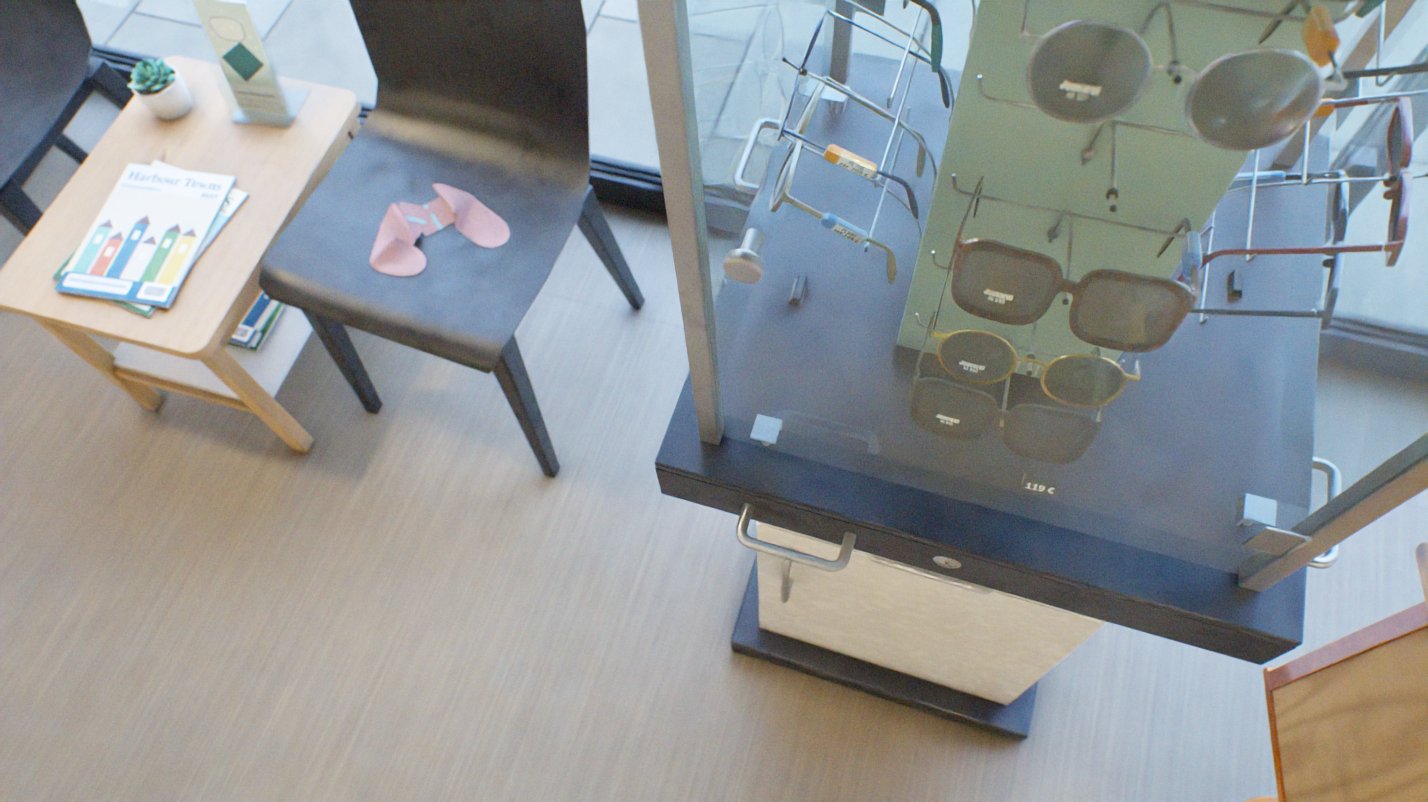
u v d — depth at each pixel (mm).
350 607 1749
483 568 1768
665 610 1711
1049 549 842
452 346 1460
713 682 1649
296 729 1655
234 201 1650
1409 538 1697
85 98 1807
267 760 1634
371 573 1777
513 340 1499
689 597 1720
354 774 1615
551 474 1827
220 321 1545
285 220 1639
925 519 861
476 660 1691
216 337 1544
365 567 1783
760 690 1639
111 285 1574
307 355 2006
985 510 862
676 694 1644
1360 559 1685
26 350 2051
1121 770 1551
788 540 1200
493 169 1616
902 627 1368
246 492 1868
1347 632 1630
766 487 884
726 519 1784
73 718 1685
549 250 1521
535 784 1591
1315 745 1079
